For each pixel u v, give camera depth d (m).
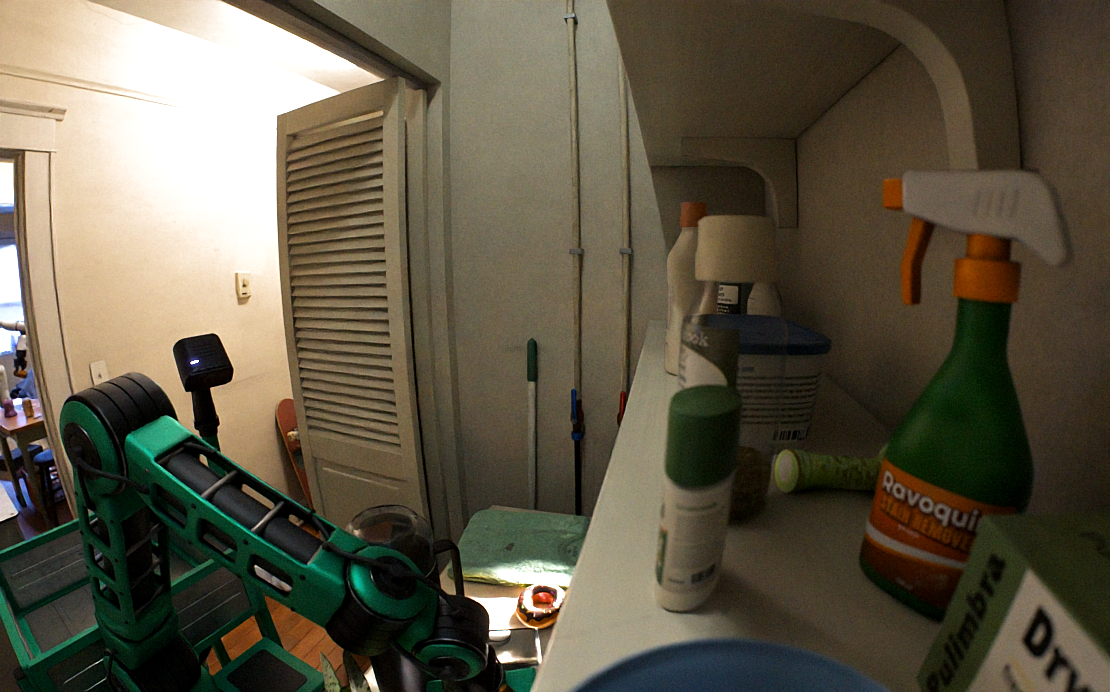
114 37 1.230
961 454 0.160
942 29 0.203
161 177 1.593
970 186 0.155
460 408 1.402
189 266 1.794
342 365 1.283
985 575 0.111
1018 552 0.097
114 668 0.405
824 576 0.218
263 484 0.390
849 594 0.199
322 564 0.345
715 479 0.194
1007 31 0.188
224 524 0.329
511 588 0.848
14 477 2.034
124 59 1.300
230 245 2.024
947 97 0.229
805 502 0.299
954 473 0.161
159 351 1.654
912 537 0.179
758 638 0.182
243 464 2.119
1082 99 0.144
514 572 0.874
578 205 1.201
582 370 1.278
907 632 0.163
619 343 1.238
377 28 0.871
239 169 2.024
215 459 0.390
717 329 0.265
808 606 0.197
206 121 1.778
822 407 0.492
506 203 1.251
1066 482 0.165
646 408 0.525
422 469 1.258
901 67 0.346
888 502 0.196
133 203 1.477
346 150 1.158
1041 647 0.075
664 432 0.452
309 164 1.200
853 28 0.327
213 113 1.799
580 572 0.246
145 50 1.382
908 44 0.234
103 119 1.276
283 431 2.350
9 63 0.865
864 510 0.276
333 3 0.723
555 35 1.128
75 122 1.165
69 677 0.415
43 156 1.061
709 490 0.195
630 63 0.476
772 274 0.262
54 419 1.164
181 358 0.654
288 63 2.131
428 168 1.240
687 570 0.201
